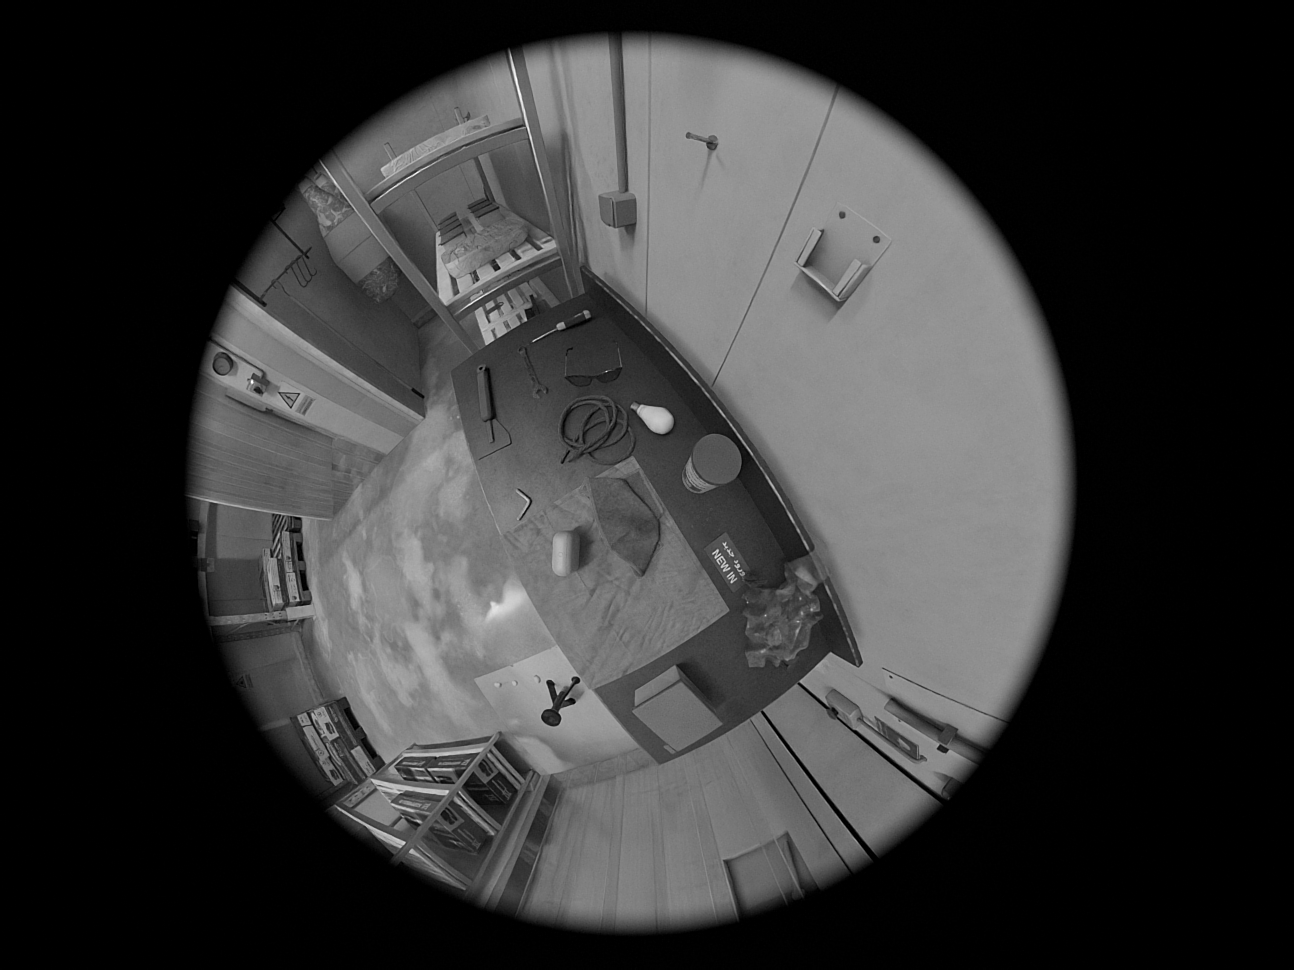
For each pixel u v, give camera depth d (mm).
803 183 94
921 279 71
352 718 884
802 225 134
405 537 1372
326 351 605
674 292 412
